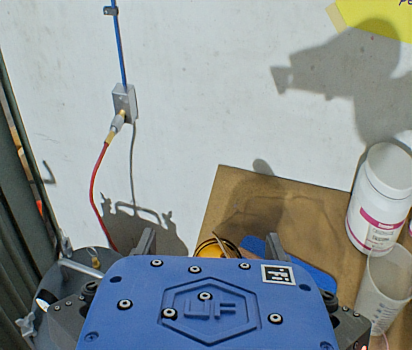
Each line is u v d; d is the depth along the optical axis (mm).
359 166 677
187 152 791
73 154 910
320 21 549
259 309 132
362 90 590
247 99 673
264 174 754
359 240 617
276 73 625
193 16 611
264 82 643
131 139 818
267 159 737
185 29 629
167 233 974
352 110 617
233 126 717
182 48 653
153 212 941
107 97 769
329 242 646
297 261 623
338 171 700
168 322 123
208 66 658
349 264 616
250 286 147
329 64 584
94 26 677
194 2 596
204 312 129
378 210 559
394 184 537
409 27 502
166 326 123
